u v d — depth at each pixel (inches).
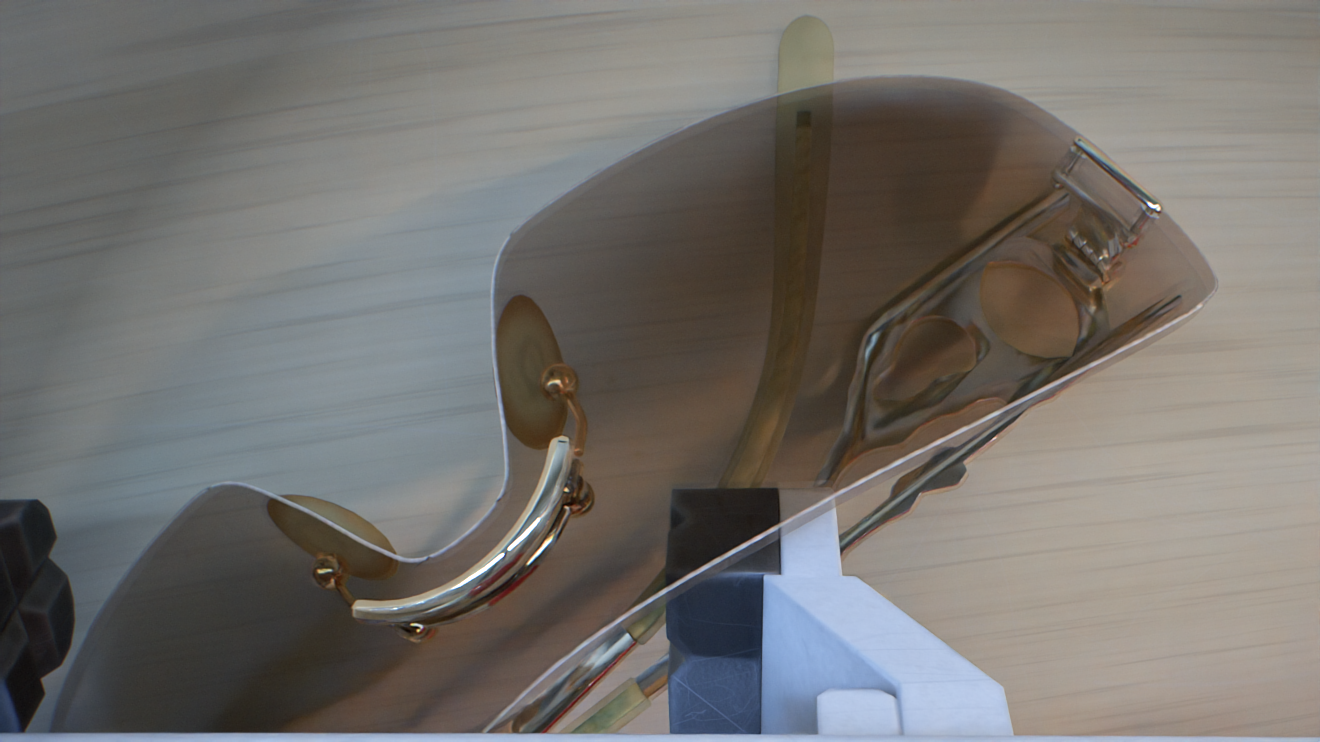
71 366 5.71
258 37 5.27
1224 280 6.77
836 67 5.90
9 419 5.74
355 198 5.69
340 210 5.70
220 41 5.24
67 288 5.55
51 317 5.59
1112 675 7.72
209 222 5.58
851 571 7.08
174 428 5.96
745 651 5.05
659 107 5.81
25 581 5.10
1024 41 6.01
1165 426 7.08
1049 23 5.99
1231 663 7.87
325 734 3.62
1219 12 6.11
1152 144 6.36
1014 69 6.06
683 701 5.18
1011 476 7.03
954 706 4.28
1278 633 7.84
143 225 5.51
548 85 5.66
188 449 6.02
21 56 5.04
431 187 5.75
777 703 5.07
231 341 5.85
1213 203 6.57
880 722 4.20
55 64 5.09
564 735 3.67
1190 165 6.45
